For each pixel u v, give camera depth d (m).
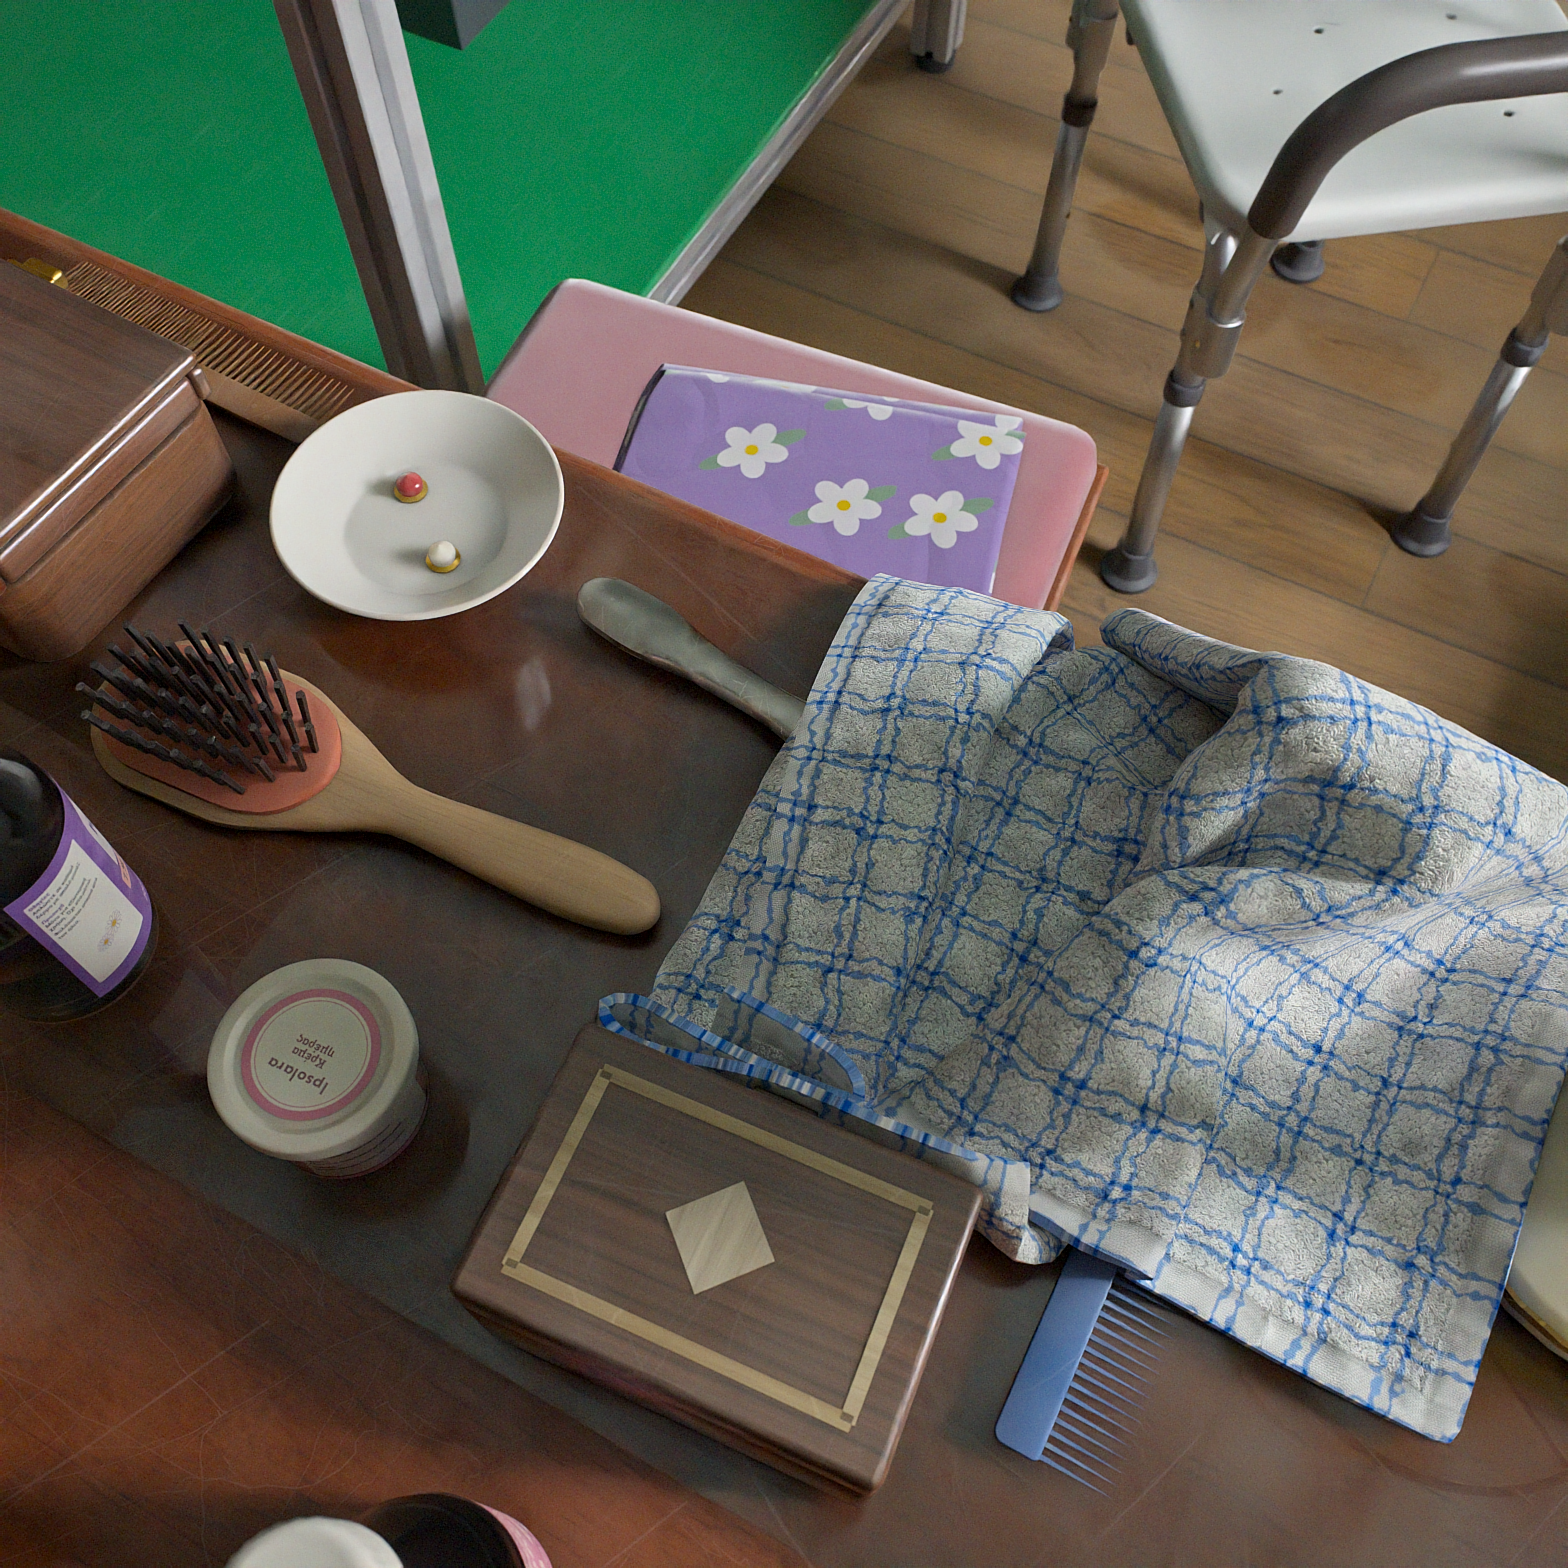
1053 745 0.512
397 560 0.557
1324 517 1.525
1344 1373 0.422
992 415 0.973
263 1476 0.416
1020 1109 0.436
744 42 1.524
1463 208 1.126
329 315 1.332
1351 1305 0.431
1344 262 1.708
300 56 0.896
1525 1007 0.456
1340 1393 0.420
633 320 1.020
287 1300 0.439
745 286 1.687
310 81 0.909
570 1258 0.382
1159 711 0.523
